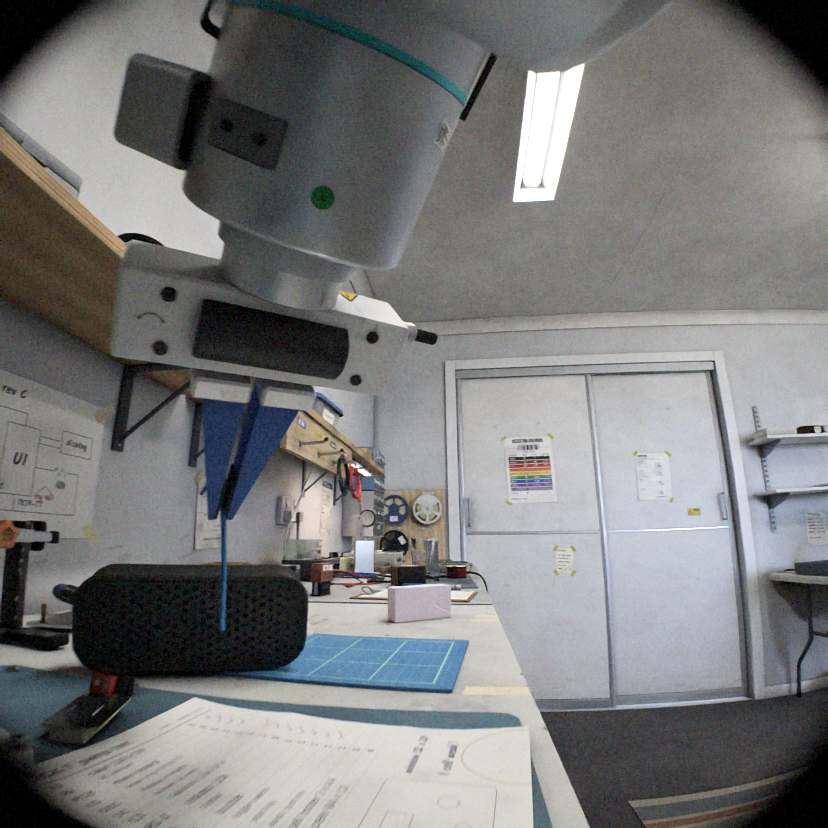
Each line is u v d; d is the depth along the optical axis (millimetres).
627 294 2766
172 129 154
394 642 477
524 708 285
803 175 1709
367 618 643
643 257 2385
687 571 2659
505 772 195
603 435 2928
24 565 406
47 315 586
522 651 2622
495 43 99
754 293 2689
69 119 619
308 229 159
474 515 2854
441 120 160
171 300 183
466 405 3041
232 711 267
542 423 2954
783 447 2713
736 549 2646
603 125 1582
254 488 1274
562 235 2228
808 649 2253
